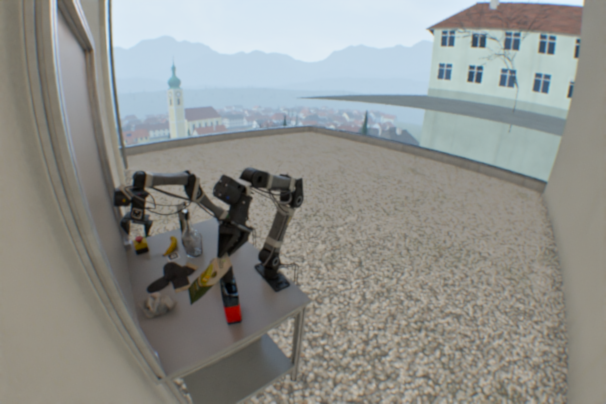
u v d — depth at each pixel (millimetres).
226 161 5457
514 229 2675
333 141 8199
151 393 540
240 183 701
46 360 162
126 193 818
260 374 1016
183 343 668
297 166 5171
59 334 215
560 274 1725
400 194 3826
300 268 2131
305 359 1303
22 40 196
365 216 3087
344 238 2600
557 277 1695
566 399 707
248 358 1098
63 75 409
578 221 1738
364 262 2205
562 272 1710
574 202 2023
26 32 196
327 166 5236
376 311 1646
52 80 242
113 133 3145
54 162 279
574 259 1537
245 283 953
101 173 886
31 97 231
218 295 881
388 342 1384
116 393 303
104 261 373
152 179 875
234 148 6776
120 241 1000
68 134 298
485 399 900
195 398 870
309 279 1996
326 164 5386
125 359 464
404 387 1079
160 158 5736
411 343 1356
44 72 236
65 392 165
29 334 153
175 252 1118
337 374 1201
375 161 5823
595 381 572
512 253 2176
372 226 2844
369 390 1091
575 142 2513
